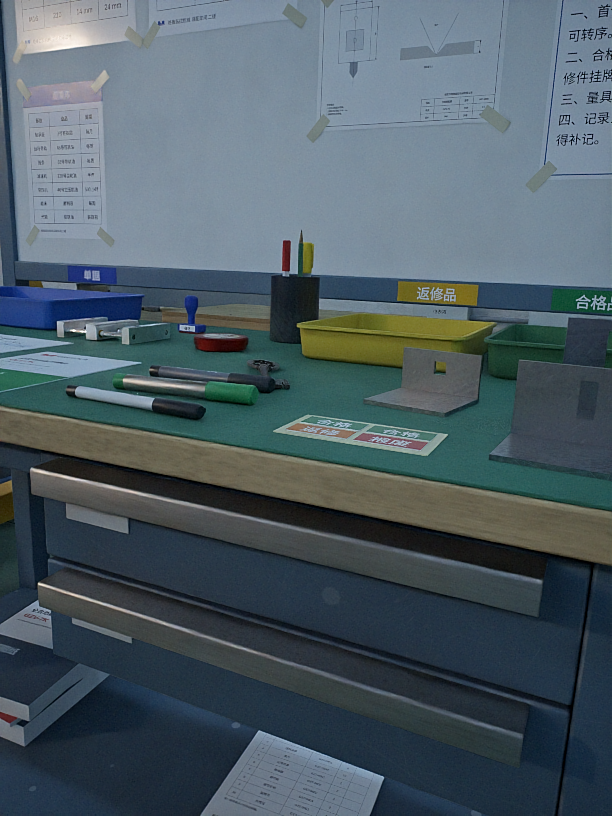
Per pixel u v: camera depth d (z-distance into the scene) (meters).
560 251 0.973
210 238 1.224
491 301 1.019
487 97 0.975
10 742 1.011
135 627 0.530
